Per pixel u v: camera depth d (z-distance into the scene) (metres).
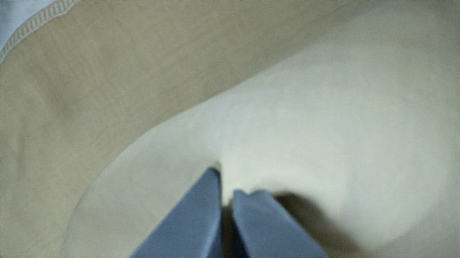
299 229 0.106
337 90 0.159
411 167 0.145
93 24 0.288
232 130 0.131
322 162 0.127
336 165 0.130
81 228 0.191
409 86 0.171
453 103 0.173
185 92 0.286
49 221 0.289
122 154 0.168
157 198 0.156
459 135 0.165
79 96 0.288
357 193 0.130
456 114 0.170
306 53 0.200
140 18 0.288
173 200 0.151
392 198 0.140
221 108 0.148
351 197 0.129
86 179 0.288
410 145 0.150
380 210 0.138
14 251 0.287
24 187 0.284
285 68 0.186
